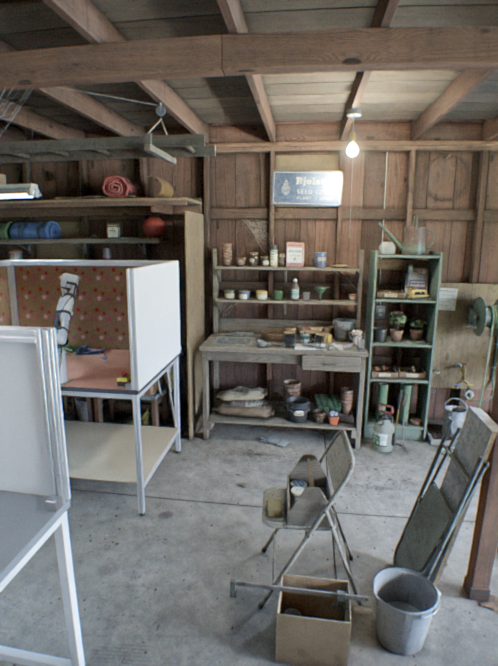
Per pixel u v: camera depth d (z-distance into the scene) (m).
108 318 3.662
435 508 2.192
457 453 2.207
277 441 3.955
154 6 1.866
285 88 2.955
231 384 4.616
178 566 2.454
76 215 4.352
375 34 1.754
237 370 4.579
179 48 1.868
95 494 3.150
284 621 1.819
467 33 1.705
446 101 2.854
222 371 4.602
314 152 4.054
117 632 2.014
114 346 3.705
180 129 4.157
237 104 3.331
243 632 2.026
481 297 3.778
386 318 4.175
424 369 4.039
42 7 1.846
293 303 4.084
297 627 1.813
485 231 3.983
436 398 4.350
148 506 3.017
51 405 1.385
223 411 4.061
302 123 3.992
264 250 4.298
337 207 4.091
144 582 2.331
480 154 3.843
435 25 1.999
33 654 1.650
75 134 4.108
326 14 1.932
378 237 4.126
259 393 4.115
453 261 4.074
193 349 3.999
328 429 4.263
